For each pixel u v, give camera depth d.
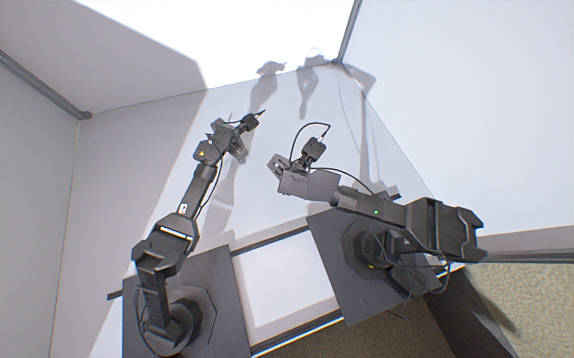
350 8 0.995
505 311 0.898
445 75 0.692
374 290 0.695
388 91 0.955
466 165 0.708
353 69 1.161
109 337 0.648
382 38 0.902
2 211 0.615
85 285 0.709
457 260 0.351
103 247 0.765
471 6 0.573
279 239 0.769
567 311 0.696
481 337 1.054
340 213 0.811
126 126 1.013
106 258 0.748
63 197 0.820
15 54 0.741
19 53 0.742
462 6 0.593
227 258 0.731
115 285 0.711
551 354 0.777
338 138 1.004
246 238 0.788
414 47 0.770
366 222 0.788
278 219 0.822
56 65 0.811
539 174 0.536
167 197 0.855
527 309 0.812
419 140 0.866
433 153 0.819
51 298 0.676
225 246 0.749
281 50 1.074
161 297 0.429
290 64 1.172
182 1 0.762
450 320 1.229
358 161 0.948
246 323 0.670
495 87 0.572
